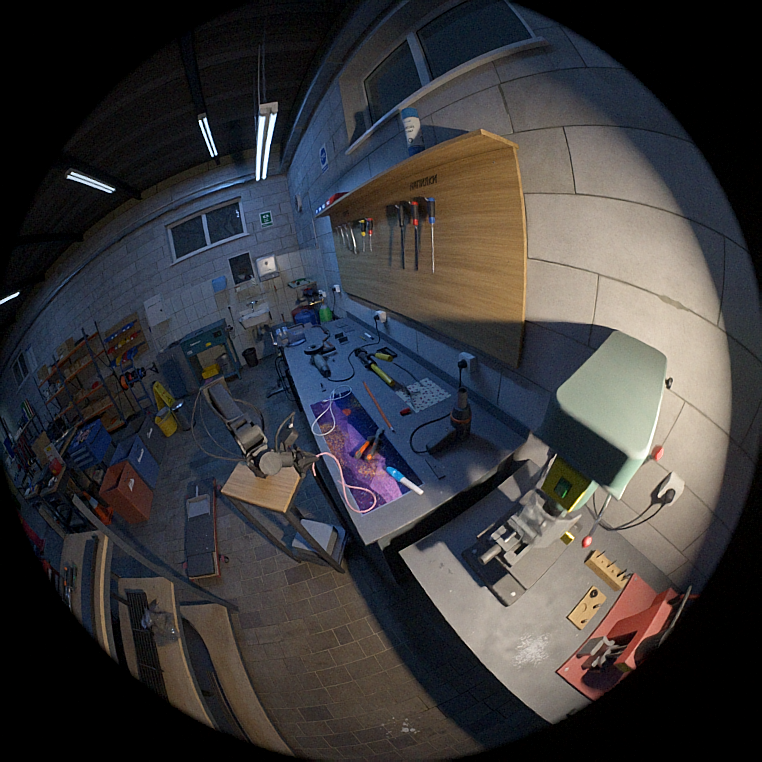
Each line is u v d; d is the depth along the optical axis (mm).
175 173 2046
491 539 447
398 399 1190
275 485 842
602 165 249
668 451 291
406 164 658
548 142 335
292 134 1732
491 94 349
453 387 1199
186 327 3312
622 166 201
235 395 3201
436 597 491
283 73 964
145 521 1346
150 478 1724
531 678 162
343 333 2044
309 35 480
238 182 2666
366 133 921
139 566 903
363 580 1137
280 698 353
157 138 979
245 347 3979
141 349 2950
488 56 217
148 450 1935
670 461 281
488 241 670
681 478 231
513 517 456
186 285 3054
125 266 2274
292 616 909
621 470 173
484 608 424
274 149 2712
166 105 574
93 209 1141
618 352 321
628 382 250
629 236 288
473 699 326
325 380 1439
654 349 300
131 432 1983
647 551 289
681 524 186
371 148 1002
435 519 881
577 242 433
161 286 2814
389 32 356
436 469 805
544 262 554
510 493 739
